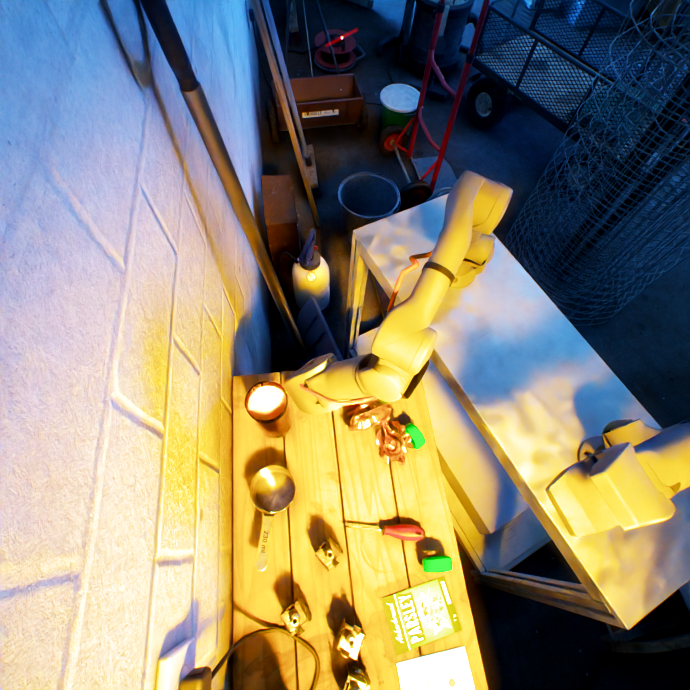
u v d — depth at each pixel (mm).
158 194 490
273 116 2112
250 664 616
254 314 1287
